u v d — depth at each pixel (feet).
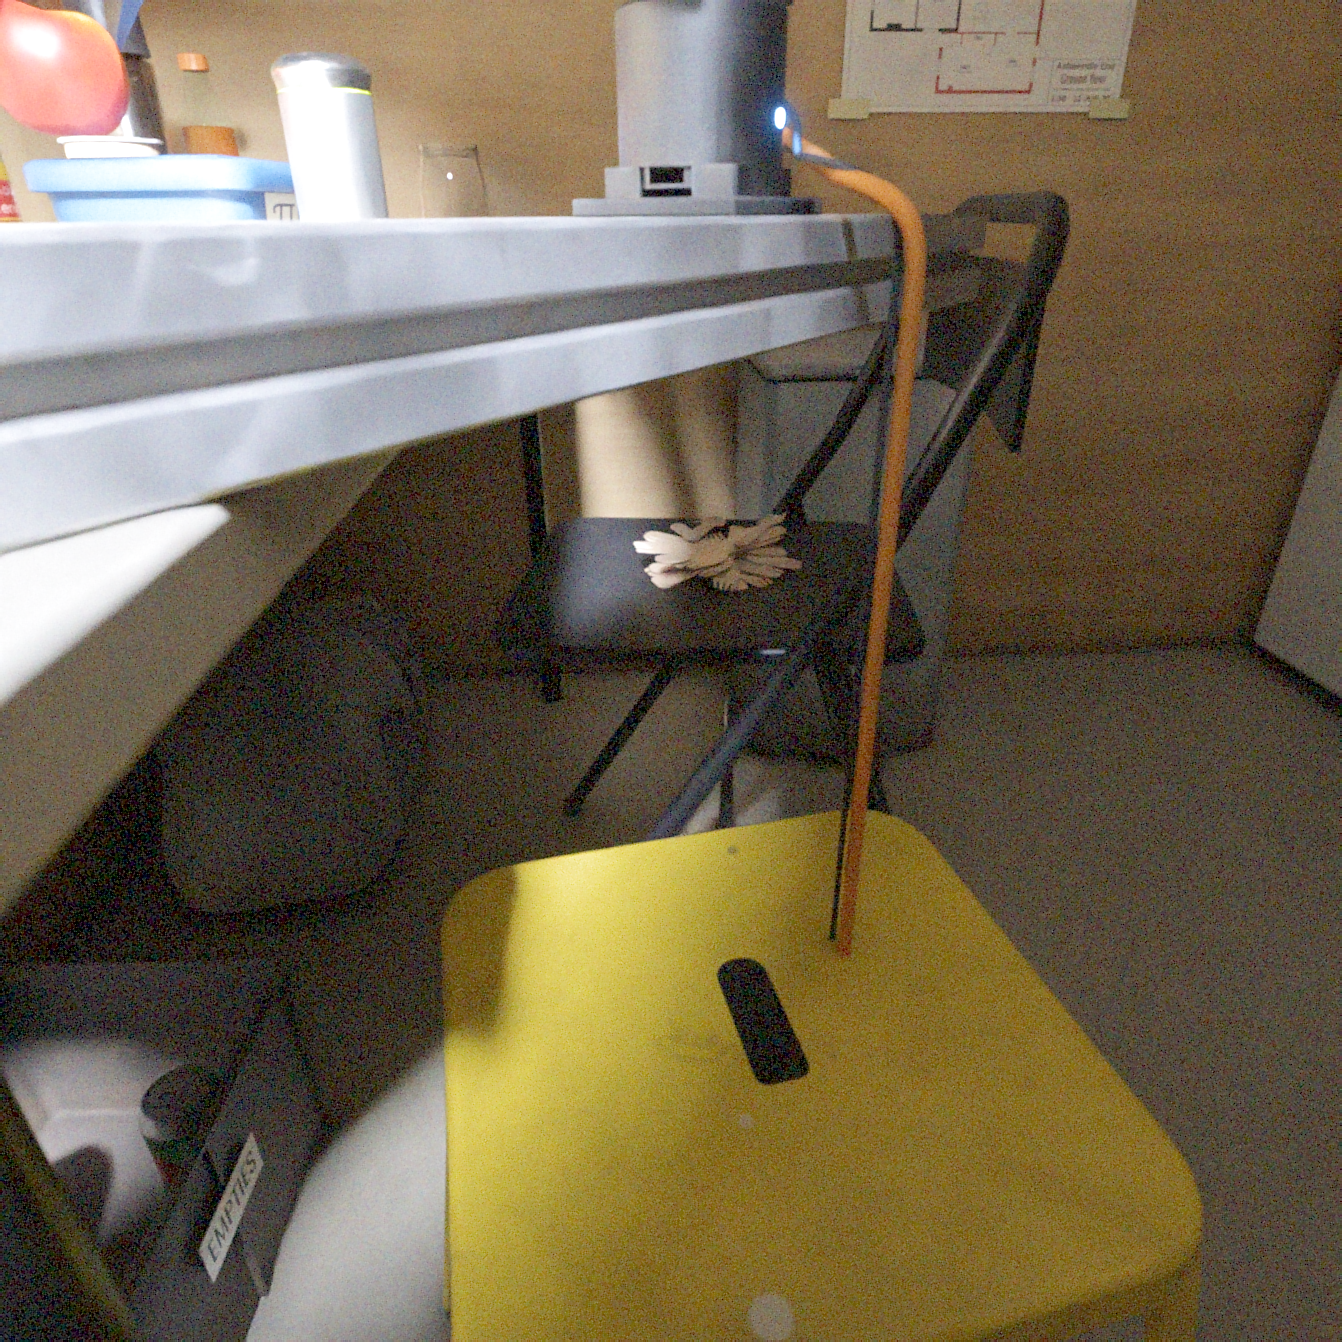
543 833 4.117
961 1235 1.015
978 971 1.366
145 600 0.404
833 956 1.396
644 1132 1.131
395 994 3.273
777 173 1.063
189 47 3.970
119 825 3.934
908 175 4.425
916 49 4.177
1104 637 5.736
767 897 1.517
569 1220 1.033
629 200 1.041
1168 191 4.549
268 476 0.503
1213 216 4.621
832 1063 1.221
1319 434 5.214
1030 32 4.181
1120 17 4.181
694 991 1.335
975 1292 0.961
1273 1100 2.857
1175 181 4.530
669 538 2.975
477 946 1.421
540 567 2.990
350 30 3.986
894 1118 1.146
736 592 2.780
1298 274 4.788
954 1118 1.145
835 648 2.421
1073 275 4.702
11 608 0.352
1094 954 3.423
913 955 1.397
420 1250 2.463
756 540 2.976
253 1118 2.327
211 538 0.473
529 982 1.354
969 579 5.472
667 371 0.804
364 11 3.959
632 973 1.368
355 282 0.518
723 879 1.559
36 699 0.326
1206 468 5.257
